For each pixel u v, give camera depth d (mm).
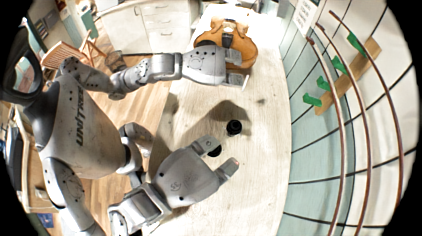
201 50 272
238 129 342
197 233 275
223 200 321
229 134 374
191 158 205
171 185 174
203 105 431
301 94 383
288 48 484
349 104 165
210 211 307
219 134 396
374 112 93
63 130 133
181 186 177
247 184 340
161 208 150
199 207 312
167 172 184
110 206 141
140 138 586
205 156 371
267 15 710
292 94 450
